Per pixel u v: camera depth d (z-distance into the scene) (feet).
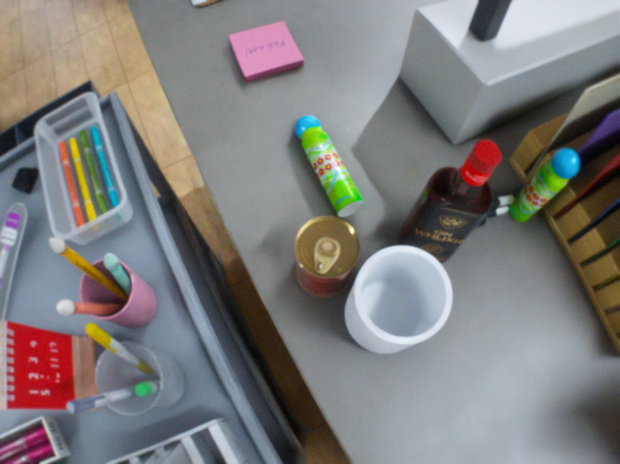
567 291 1.318
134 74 5.473
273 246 1.396
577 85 1.651
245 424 1.260
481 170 0.870
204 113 1.598
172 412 1.316
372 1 1.847
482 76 1.194
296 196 1.462
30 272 1.499
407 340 0.961
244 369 2.400
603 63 1.564
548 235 1.399
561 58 1.275
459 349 1.261
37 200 1.619
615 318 1.184
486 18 1.168
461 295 1.327
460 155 1.520
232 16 1.811
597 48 1.359
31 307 1.445
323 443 3.767
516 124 1.579
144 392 0.915
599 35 1.310
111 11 6.079
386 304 1.280
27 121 1.882
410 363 1.251
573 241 1.341
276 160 1.515
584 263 1.304
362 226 1.419
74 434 1.268
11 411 1.285
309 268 1.134
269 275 1.360
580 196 1.213
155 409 1.318
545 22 1.318
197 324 1.380
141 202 1.606
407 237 1.255
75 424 1.283
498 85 1.228
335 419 1.192
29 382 1.035
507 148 1.534
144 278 1.493
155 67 1.701
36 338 1.120
